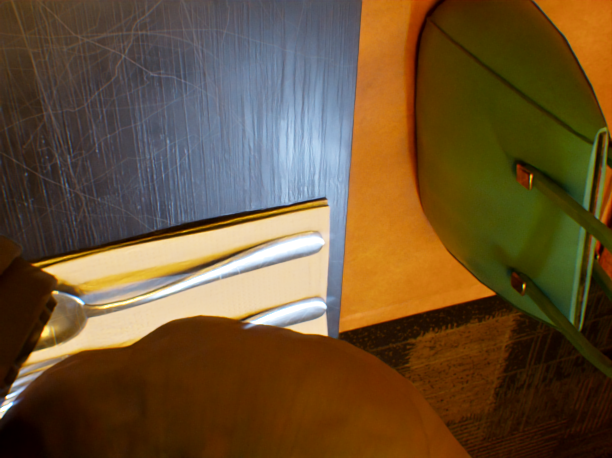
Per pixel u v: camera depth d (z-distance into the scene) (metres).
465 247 0.802
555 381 2.079
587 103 0.608
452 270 0.975
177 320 0.075
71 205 0.374
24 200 0.364
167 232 0.403
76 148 0.356
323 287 0.459
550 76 0.629
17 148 0.347
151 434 0.060
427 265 0.952
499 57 0.655
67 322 0.405
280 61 0.364
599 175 0.618
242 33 0.349
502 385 2.004
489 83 0.659
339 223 0.440
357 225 0.873
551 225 0.676
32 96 0.334
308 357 0.067
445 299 1.002
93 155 0.361
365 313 0.968
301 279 0.450
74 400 0.065
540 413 2.156
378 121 0.795
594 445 2.386
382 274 0.935
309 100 0.383
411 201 0.880
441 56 0.706
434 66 0.718
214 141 0.379
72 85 0.337
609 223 1.018
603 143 0.597
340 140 0.404
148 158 0.372
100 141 0.358
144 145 0.367
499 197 0.708
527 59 0.645
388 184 0.854
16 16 0.312
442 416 1.998
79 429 0.063
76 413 0.064
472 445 2.139
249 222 0.411
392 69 0.764
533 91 0.627
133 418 0.062
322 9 0.355
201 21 0.339
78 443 0.062
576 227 0.658
